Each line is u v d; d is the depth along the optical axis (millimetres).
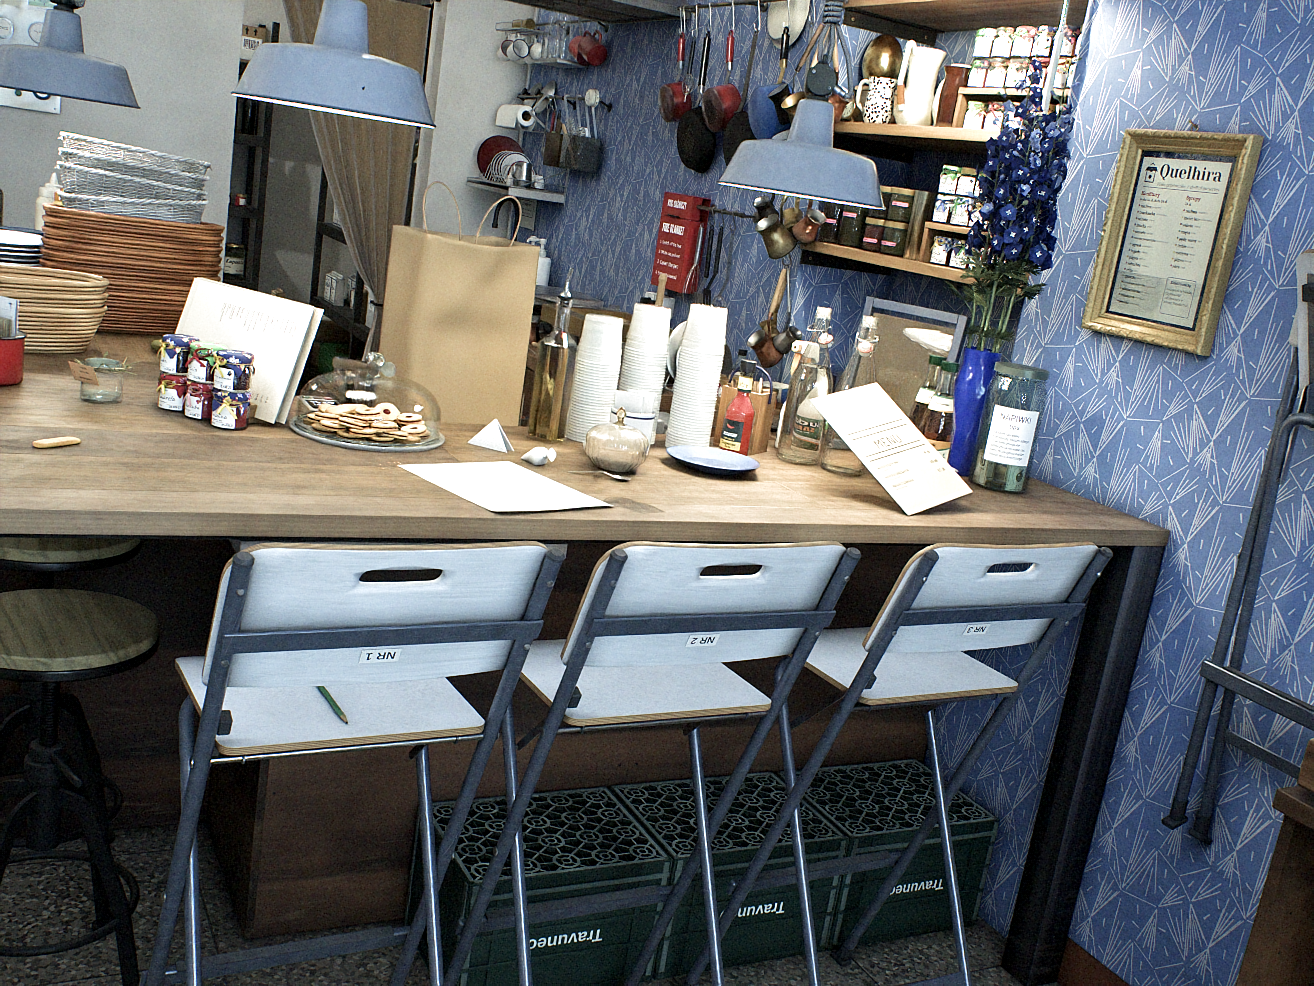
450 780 2526
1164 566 2504
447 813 2476
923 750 3095
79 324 2464
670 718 1920
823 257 3655
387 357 2643
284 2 5029
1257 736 2315
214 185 4984
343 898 2490
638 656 1806
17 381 2162
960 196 3168
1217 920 2377
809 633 1918
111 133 4775
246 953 1890
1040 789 2771
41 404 2063
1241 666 2292
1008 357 3346
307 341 2164
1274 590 2294
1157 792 2503
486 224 5515
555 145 4878
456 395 2644
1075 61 2785
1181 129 2497
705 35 4127
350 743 1645
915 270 3170
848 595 2858
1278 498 2292
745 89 3779
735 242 3931
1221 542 2392
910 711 3041
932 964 2703
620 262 4616
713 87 3887
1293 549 2263
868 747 3011
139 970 2291
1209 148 2417
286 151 7807
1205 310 2399
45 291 2399
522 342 2700
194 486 1749
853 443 2324
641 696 1925
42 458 1766
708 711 1917
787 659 2271
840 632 2368
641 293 4466
